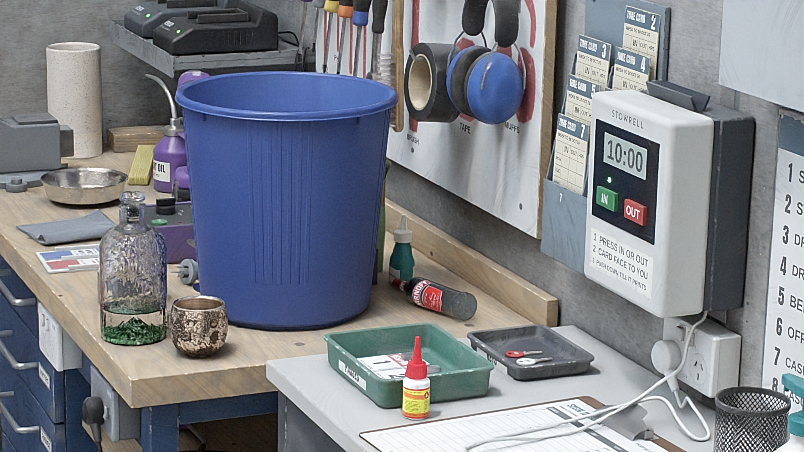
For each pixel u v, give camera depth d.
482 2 2.774
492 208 2.876
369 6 3.183
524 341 2.655
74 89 3.713
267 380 2.624
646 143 2.292
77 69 3.705
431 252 3.122
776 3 2.104
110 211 3.373
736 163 2.293
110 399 2.673
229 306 2.761
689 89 2.342
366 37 3.264
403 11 3.052
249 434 3.106
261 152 2.663
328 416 2.376
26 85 3.843
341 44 3.255
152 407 2.590
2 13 3.791
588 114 2.585
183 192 3.275
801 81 2.073
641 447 2.285
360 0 3.172
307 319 2.748
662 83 2.395
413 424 2.345
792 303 2.237
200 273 2.808
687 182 2.270
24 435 3.363
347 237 2.739
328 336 2.542
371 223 2.780
